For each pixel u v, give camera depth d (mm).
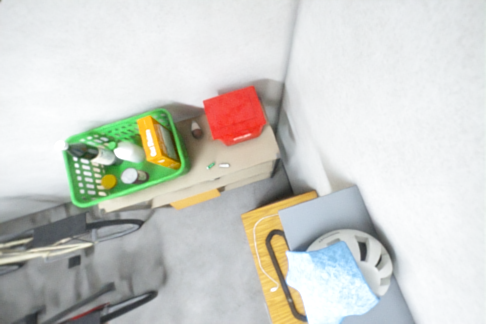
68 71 661
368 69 447
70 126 926
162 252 1975
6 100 700
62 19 521
